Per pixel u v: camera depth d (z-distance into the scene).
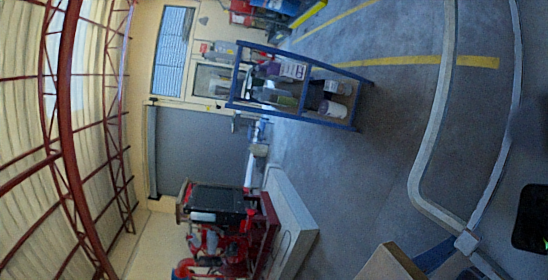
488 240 0.083
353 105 1.267
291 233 1.839
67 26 1.198
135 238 4.287
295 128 2.722
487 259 0.071
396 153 0.988
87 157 2.865
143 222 4.998
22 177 0.917
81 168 2.659
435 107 0.173
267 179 3.047
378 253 0.216
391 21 1.009
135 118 4.624
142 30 3.878
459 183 0.550
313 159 2.074
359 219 1.209
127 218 4.557
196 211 1.980
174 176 5.558
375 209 1.080
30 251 1.018
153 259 3.863
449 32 0.137
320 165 1.906
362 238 1.128
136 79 4.288
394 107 1.033
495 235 0.077
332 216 1.544
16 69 0.894
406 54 0.915
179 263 2.587
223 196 2.391
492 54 0.352
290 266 1.861
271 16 3.676
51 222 1.655
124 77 4.067
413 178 0.198
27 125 1.285
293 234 1.789
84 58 2.344
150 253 4.009
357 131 1.334
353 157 1.409
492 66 0.366
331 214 1.565
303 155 2.344
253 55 4.717
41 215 1.455
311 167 2.093
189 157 5.454
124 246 3.867
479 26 0.381
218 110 5.042
